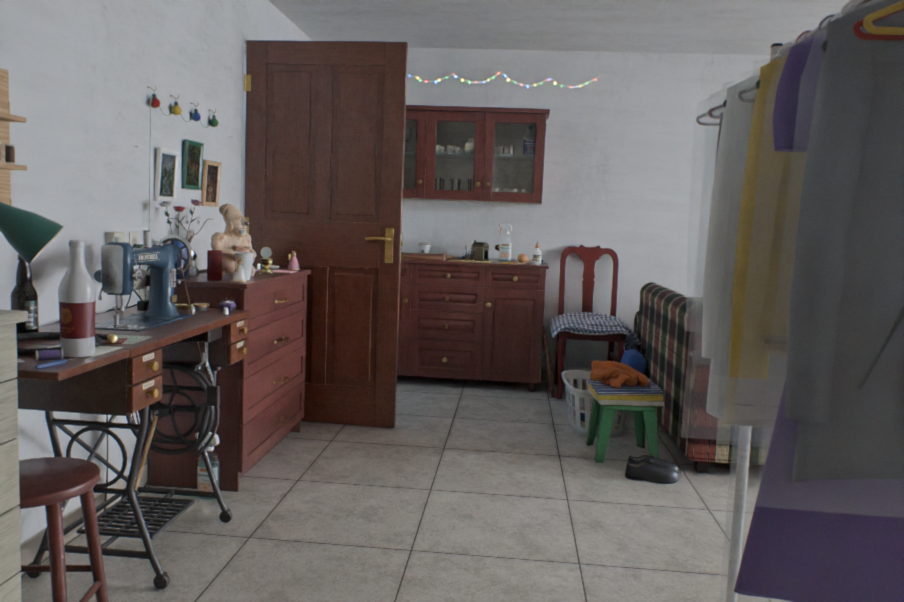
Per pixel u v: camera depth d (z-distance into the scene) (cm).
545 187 511.3
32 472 180.9
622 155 504.6
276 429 335.9
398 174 376.2
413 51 510.4
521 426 405.5
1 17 203.0
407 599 216.0
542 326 481.1
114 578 221.3
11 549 155.1
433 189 491.3
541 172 483.9
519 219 515.1
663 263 509.2
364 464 332.6
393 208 378.2
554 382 515.7
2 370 149.7
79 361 171.7
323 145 379.7
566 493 306.8
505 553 248.7
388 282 382.2
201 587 218.0
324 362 390.7
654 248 508.7
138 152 279.5
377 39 491.0
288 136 382.0
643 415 350.0
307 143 381.1
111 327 219.8
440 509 284.3
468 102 510.4
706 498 307.6
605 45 482.1
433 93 512.0
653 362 426.2
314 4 415.6
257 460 328.7
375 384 388.3
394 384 387.0
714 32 440.0
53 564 170.0
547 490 309.3
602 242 511.5
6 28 205.2
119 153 266.3
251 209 387.7
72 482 175.5
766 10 392.5
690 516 287.5
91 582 218.3
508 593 221.9
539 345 482.4
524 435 388.5
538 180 484.6
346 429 386.2
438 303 485.9
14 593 156.8
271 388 326.0
